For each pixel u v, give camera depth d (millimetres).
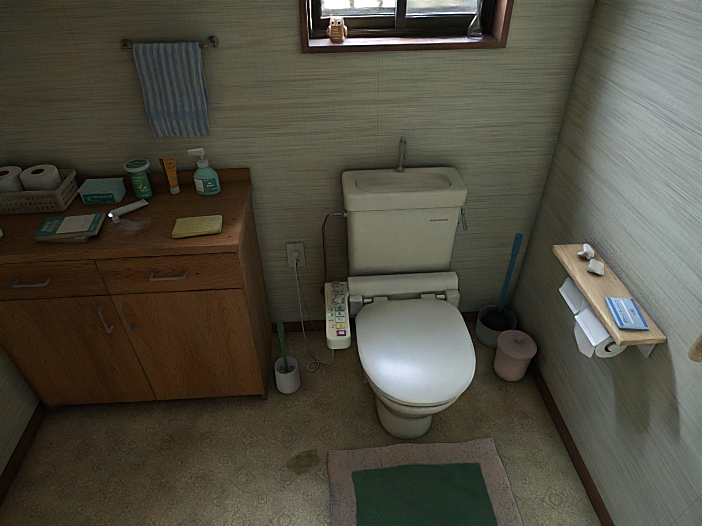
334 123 1574
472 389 1911
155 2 1314
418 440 1733
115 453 1703
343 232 1856
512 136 1646
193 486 1603
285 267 1947
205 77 1453
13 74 1406
